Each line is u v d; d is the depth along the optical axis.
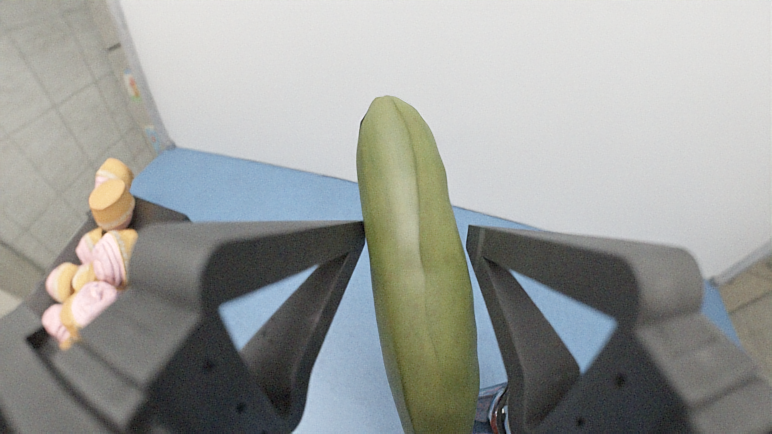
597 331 0.235
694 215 0.210
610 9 0.126
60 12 0.287
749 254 0.182
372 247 0.086
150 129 0.772
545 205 0.314
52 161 0.441
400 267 0.079
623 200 0.257
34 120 0.338
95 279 0.166
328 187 0.384
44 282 0.153
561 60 0.184
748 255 0.184
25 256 0.365
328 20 0.223
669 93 0.145
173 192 0.370
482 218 0.355
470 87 0.241
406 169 0.085
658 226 0.254
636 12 0.114
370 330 0.249
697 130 0.147
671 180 0.203
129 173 0.242
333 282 0.074
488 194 0.335
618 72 0.163
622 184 0.243
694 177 0.181
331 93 0.293
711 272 0.249
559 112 0.223
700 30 0.089
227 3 0.216
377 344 0.239
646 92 0.159
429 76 0.247
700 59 0.104
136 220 0.226
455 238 0.085
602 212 0.284
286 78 0.290
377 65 0.253
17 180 0.321
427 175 0.086
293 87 0.299
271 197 0.367
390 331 0.076
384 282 0.081
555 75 0.197
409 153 0.087
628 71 0.156
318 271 0.078
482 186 0.329
